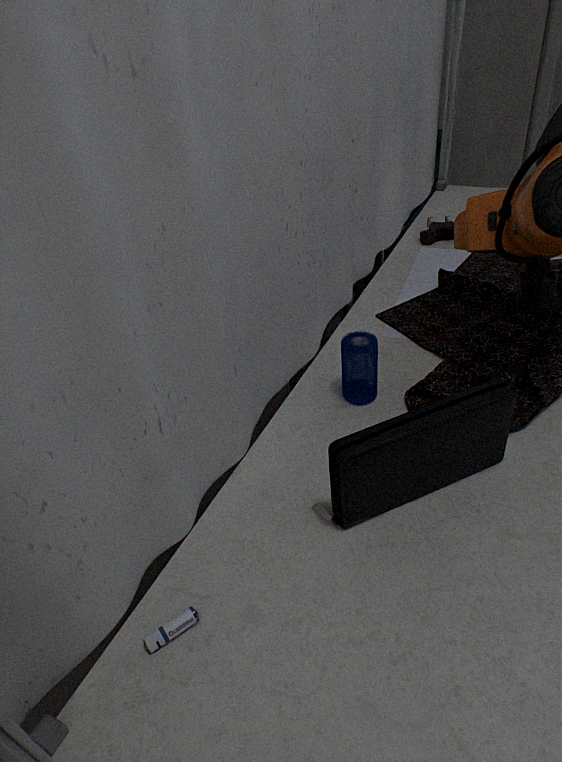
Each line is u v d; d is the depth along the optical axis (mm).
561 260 880
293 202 630
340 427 661
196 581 520
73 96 338
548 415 640
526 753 386
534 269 675
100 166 371
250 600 499
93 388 416
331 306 841
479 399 520
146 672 458
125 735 422
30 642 420
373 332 810
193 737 416
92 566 447
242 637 473
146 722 428
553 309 799
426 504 560
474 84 1885
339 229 791
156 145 413
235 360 583
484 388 530
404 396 677
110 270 391
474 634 454
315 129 653
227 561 533
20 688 427
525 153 1949
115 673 460
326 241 767
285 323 693
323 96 660
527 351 703
